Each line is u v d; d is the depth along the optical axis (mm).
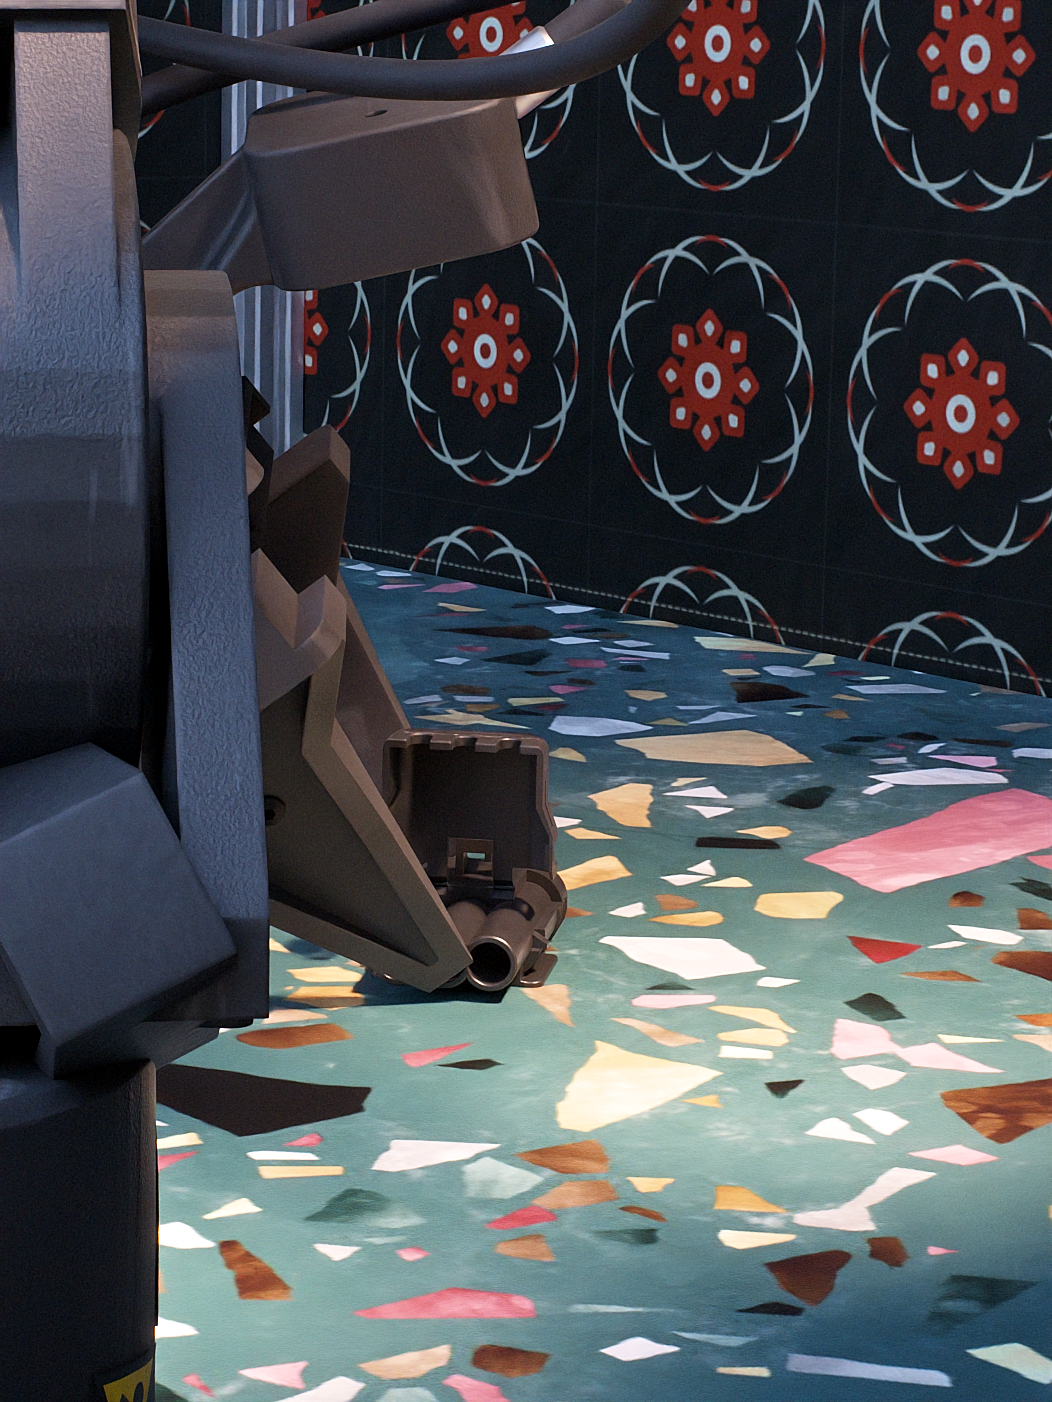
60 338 303
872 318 1005
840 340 1014
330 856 660
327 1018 664
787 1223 560
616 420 1082
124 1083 307
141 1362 315
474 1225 557
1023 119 959
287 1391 490
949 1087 631
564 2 1079
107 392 303
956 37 972
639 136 1063
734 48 1031
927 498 998
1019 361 969
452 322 1130
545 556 1111
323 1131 600
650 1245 549
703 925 735
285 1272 535
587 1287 531
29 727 312
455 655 1017
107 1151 305
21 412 301
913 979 698
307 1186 573
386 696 715
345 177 628
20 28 311
